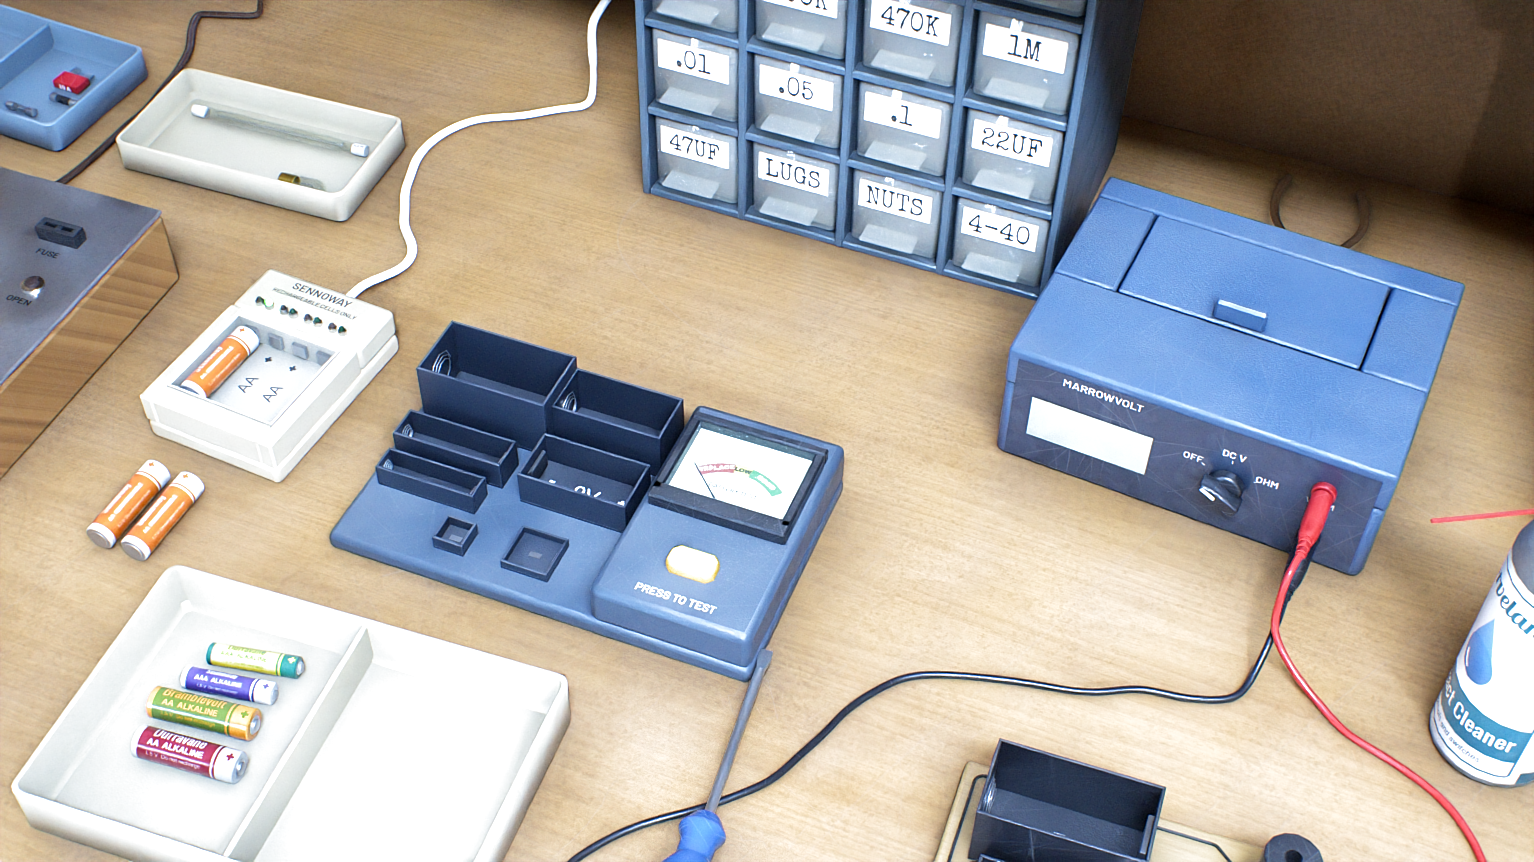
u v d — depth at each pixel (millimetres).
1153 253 932
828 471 881
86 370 955
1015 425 916
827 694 832
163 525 881
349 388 946
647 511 861
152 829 775
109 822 746
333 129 1107
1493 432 953
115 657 810
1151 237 941
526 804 781
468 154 1099
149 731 791
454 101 1135
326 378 925
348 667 812
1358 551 868
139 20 1189
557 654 845
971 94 943
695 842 756
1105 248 934
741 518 848
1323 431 847
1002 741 758
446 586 871
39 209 980
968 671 842
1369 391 866
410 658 828
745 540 850
